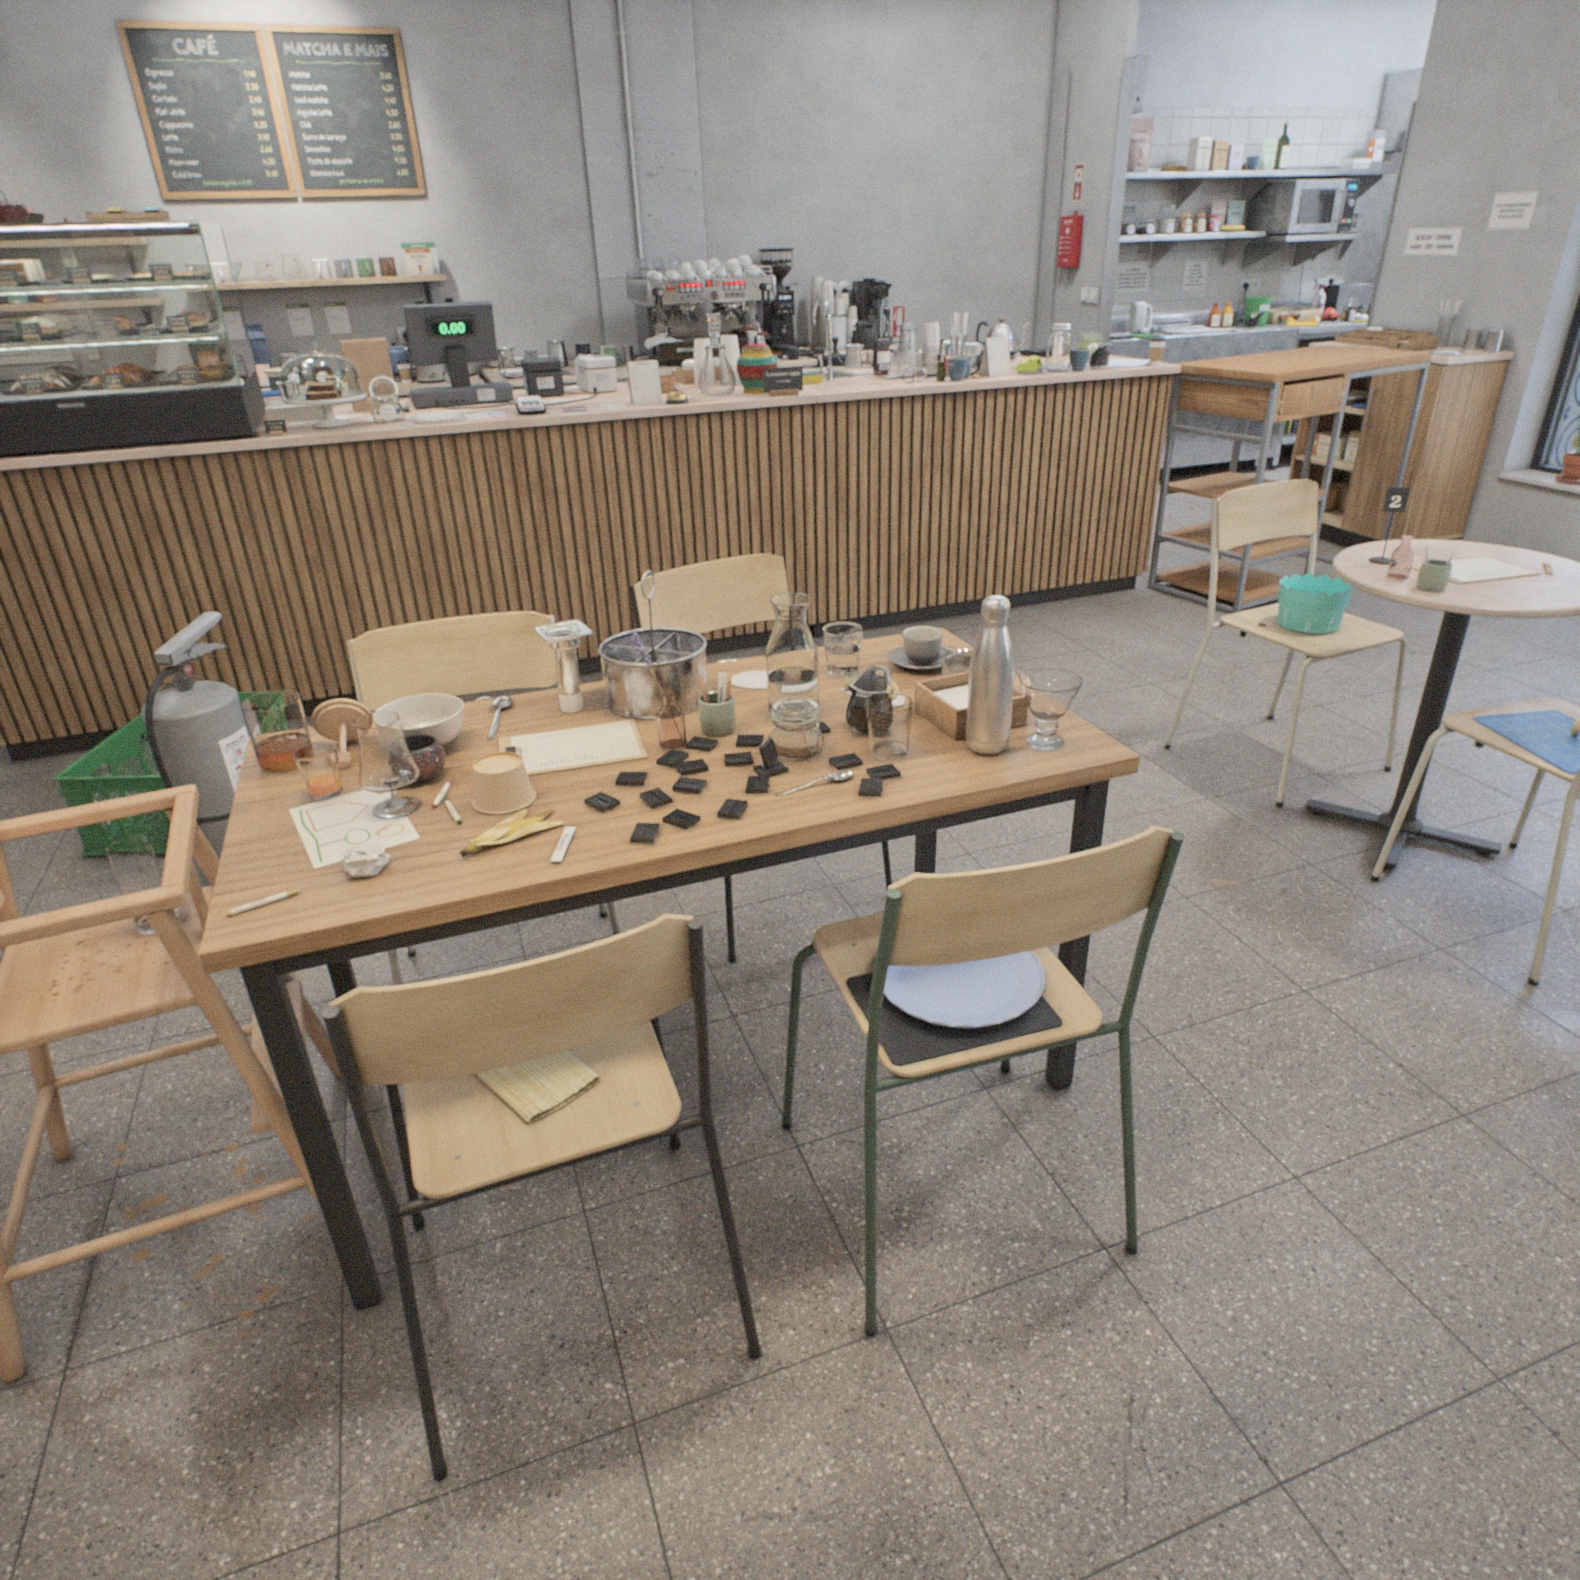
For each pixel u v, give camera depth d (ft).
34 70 15.300
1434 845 9.336
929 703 6.085
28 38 15.136
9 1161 6.534
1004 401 13.961
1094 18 18.911
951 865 9.268
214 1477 4.812
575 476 12.392
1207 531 15.813
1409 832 9.343
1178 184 22.076
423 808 5.366
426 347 12.539
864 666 6.948
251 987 4.550
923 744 5.867
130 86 15.738
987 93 20.029
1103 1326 5.348
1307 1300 5.444
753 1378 5.160
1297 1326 5.318
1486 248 15.817
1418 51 22.751
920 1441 4.866
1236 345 21.636
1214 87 21.518
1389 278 17.406
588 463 12.383
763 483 13.225
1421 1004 7.460
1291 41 21.672
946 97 19.804
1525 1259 5.621
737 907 8.789
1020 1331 5.336
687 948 4.155
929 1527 4.542
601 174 18.323
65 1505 4.722
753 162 19.126
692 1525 4.576
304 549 11.775
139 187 16.270
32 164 15.726
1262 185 22.096
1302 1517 4.535
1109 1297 5.491
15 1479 4.829
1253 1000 7.550
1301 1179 6.131
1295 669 13.075
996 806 5.624
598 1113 4.741
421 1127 4.696
